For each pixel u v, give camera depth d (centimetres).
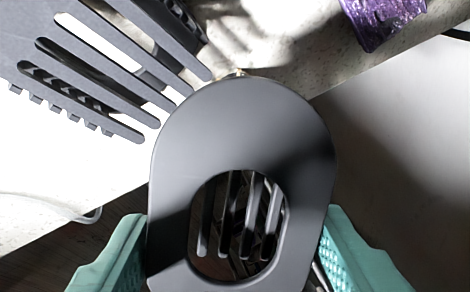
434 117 45.3
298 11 15.5
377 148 66.6
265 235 14.4
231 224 14.0
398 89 50.3
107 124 12.2
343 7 14.8
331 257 10.9
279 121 10.0
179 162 10.0
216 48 15.1
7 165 14.9
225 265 268.4
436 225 58.5
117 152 17.2
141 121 12.8
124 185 19.1
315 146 10.3
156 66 11.4
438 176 51.0
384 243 89.8
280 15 15.3
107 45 13.0
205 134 9.8
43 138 14.8
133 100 14.8
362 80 59.2
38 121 14.1
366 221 95.4
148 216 10.7
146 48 13.8
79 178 17.4
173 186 10.3
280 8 15.0
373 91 57.5
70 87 13.2
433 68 40.8
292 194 10.7
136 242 11.2
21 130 14.0
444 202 52.7
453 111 41.0
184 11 11.8
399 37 19.6
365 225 98.1
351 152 80.6
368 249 10.0
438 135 46.3
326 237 11.3
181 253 11.4
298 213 11.0
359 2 14.3
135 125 16.4
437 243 61.1
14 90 10.6
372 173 74.9
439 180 51.3
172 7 10.8
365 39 16.2
